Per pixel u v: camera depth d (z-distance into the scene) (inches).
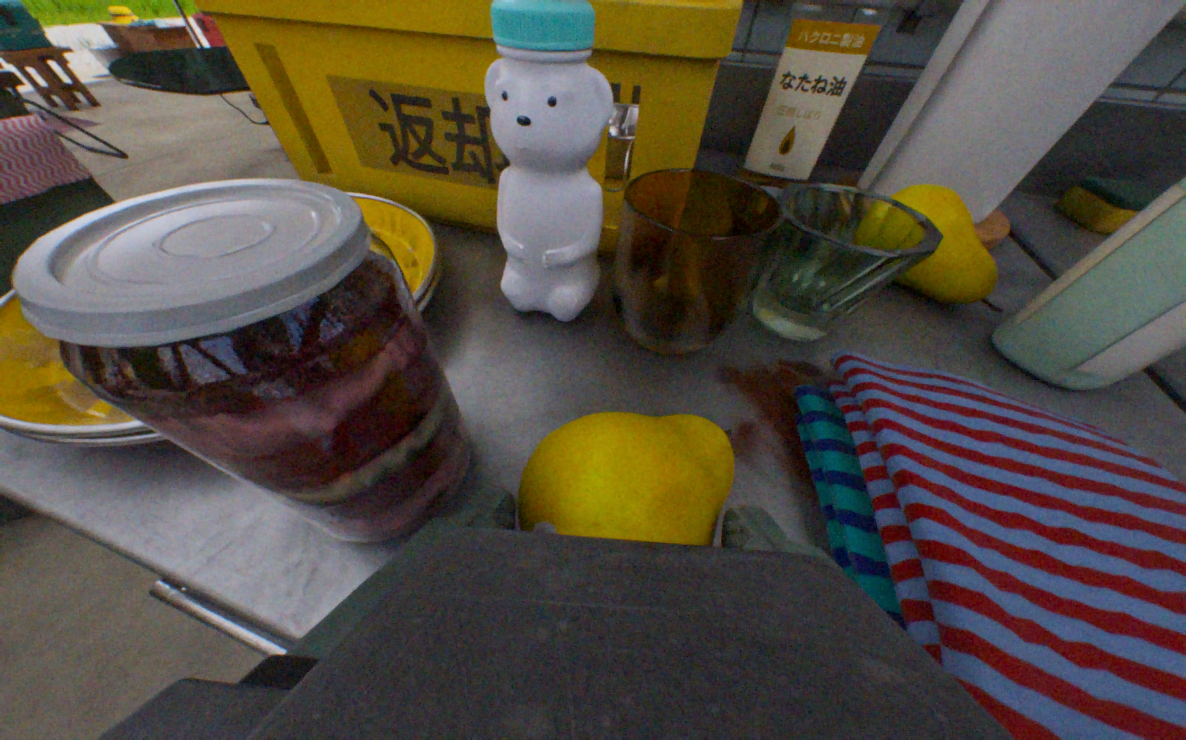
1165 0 8.15
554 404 7.46
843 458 6.07
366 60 9.03
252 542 5.50
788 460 6.79
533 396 7.57
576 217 7.15
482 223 11.52
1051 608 4.15
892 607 4.65
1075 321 7.57
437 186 11.04
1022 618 3.99
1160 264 6.49
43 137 33.59
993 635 3.76
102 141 90.78
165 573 5.22
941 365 8.65
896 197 9.81
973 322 9.82
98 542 5.48
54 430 5.31
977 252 9.26
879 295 10.51
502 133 6.17
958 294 9.65
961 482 5.15
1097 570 4.45
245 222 3.16
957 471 5.27
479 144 9.68
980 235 12.00
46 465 6.19
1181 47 12.79
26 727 26.23
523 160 6.41
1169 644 3.97
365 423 3.59
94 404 6.53
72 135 106.49
